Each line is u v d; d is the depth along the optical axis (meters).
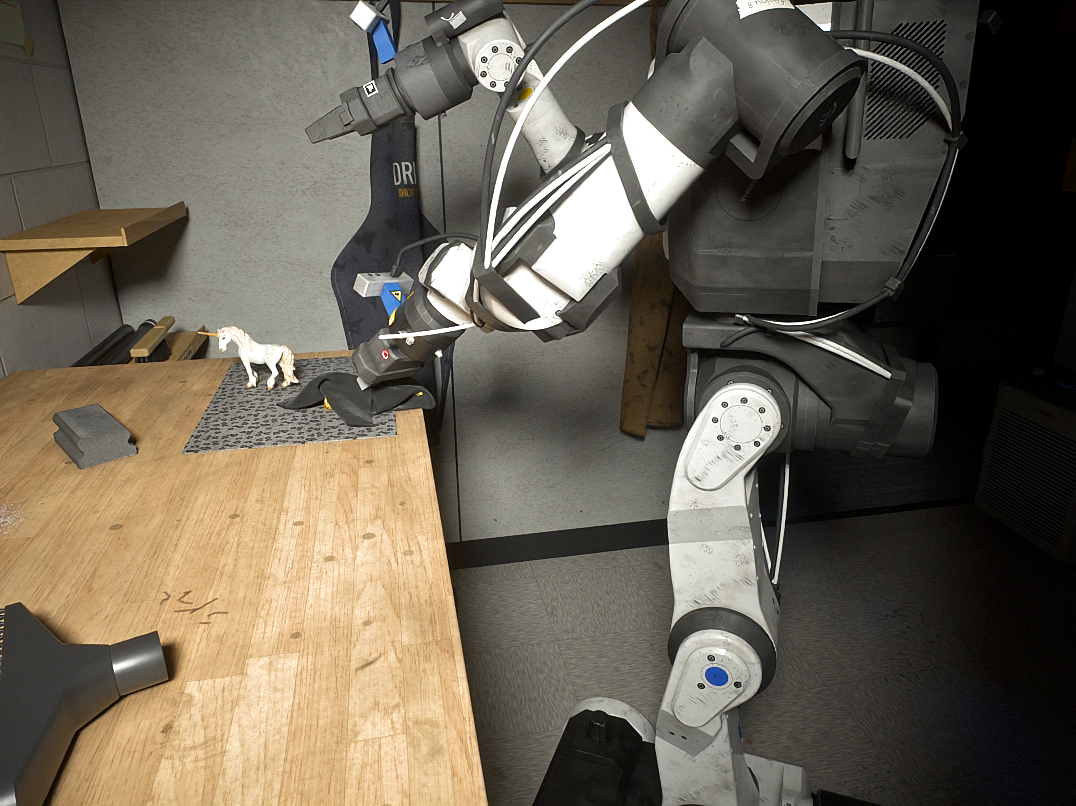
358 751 0.538
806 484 2.884
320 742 0.546
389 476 0.946
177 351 1.732
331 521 0.842
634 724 1.512
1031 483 2.424
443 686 0.598
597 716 1.443
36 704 0.520
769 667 1.001
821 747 1.691
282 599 0.707
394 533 0.817
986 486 2.611
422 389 1.174
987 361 4.167
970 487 2.852
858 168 0.746
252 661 0.627
